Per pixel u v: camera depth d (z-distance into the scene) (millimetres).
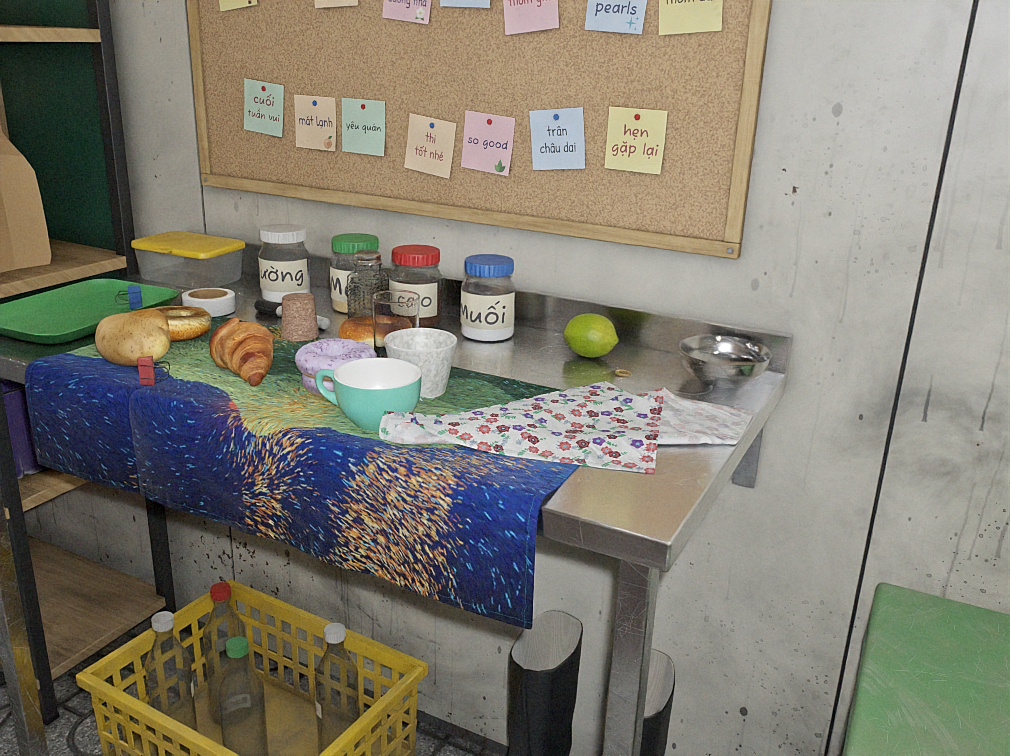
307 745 1600
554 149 1195
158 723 1387
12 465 1466
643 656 827
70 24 1506
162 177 1552
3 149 1421
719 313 1173
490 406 1006
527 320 1289
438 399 1022
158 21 1454
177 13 1432
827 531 1193
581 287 1252
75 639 1701
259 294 1394
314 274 1443
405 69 1262
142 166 1566
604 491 833
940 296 1046
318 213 1422
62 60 1539
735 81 1067
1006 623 1029
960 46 964
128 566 1935
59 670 1631
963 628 1018
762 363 1061
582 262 1240
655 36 1094
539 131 1197
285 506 941
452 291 1333
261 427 933
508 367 1130
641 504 812
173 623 1492
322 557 929
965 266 1025
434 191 1300
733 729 1354
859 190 1052
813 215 1083
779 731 1318
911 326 1074
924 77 988
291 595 1722
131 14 1476
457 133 1255
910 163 1019
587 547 791
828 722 1277
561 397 1038
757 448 1196
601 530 779
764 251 1123
